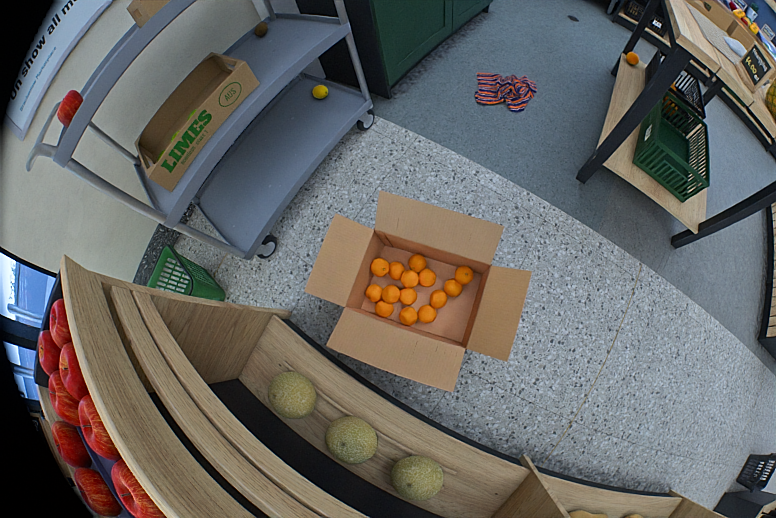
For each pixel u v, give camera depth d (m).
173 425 0.299
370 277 0.887
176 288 0.806
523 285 0.671
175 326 0.384
